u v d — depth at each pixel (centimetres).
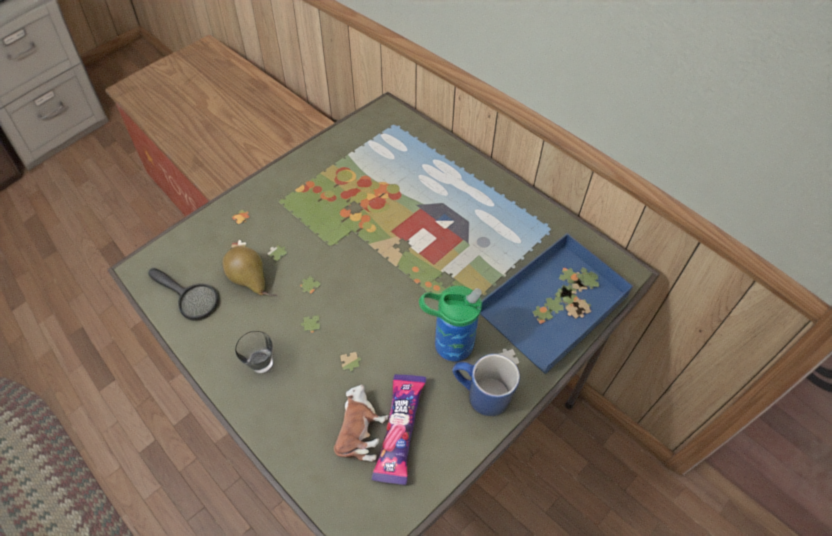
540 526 155.4
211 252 123.5
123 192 234.1
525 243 125.1
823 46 72.5
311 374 106.3
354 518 90.2
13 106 219.0
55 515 151.7
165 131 182.7
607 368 162.5
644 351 145.5
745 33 81.0
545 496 160.8
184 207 210.0
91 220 224.6
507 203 132.2
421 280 119.1
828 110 77.2
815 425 170.5
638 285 118.6
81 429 170.0
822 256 91.4
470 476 94.8
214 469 164.6
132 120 188.4
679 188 108.7
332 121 184.9
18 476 158.1
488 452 97.3
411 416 98.4
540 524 155.7
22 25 202.5
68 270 208.9
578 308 114.2
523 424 100.6
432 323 113.2
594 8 99.5
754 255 102.7
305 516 90.3
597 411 177.0
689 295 122.5
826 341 98.3
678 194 109.8
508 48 121.2
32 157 239.6
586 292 117.3
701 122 96.7
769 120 86.2
